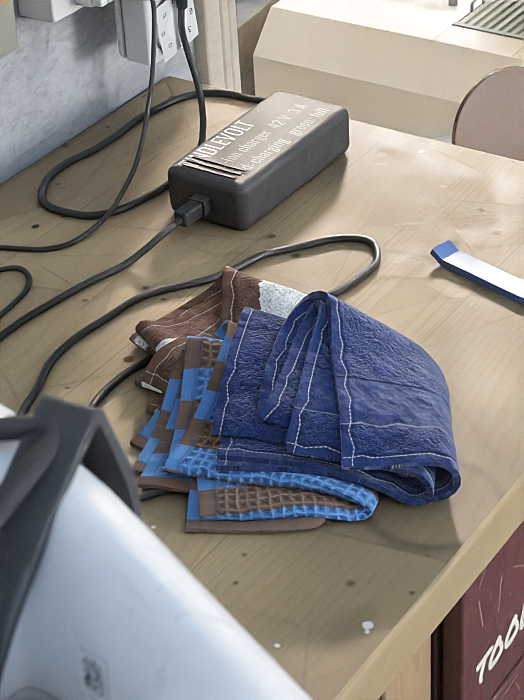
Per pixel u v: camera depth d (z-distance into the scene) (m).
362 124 1.467
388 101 2.783
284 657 0.940
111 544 0.369
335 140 1.398
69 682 0.380
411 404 1.053
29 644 0.383
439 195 1.358
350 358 1.070
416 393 1.064
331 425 1.033
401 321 1.211
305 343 1.082
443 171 1.390
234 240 1.316
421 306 1.225
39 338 1.217
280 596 0.981
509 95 2.264
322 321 1.083
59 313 1.243
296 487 1.031
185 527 1.029
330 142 1.392
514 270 1.259
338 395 1.044
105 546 0.369
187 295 1.254
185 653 0.350
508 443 1.088
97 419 0.387
